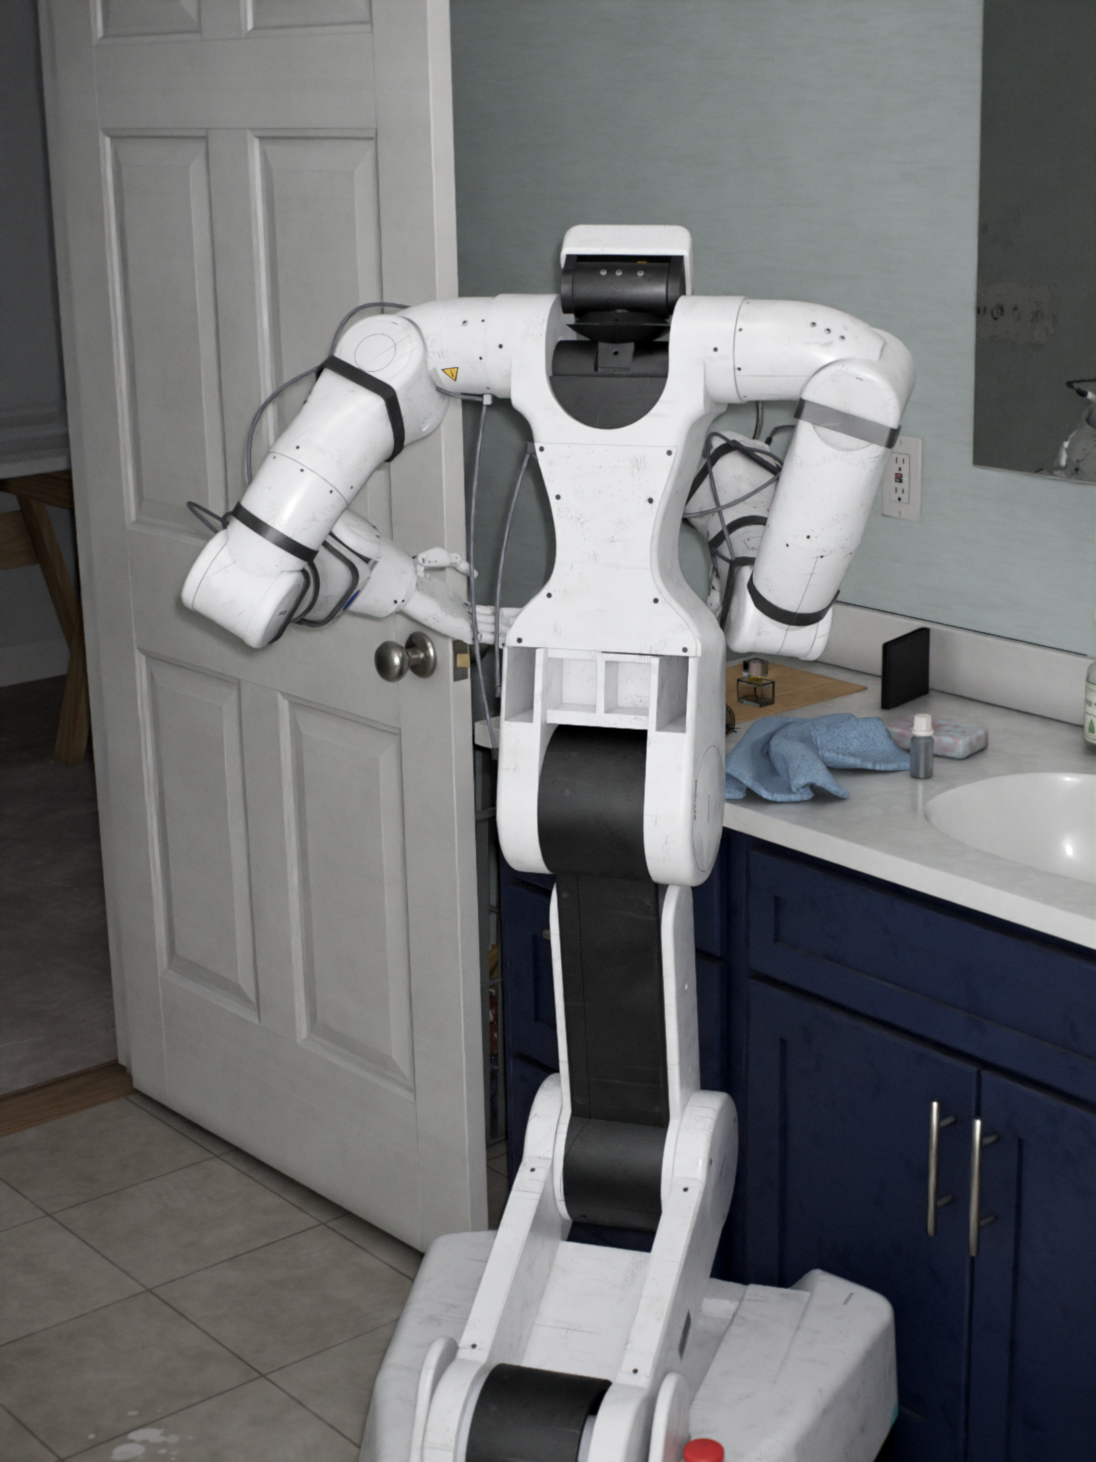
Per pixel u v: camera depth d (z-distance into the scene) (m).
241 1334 3.219
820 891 2.617
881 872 2.514
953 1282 2.567
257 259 3.226
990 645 3.051
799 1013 2.682
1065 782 2.770
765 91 3.200
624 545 2.236
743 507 2.481
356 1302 3.298
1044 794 2.775
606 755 2.270
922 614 3.161
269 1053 3.620
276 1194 3.623
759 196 3.248
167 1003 3.835
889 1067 2.582
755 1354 2.434
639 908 2.325
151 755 3.728
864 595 3.239
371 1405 2.420
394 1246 3.454
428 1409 2.261
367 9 2.947
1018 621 3.032
